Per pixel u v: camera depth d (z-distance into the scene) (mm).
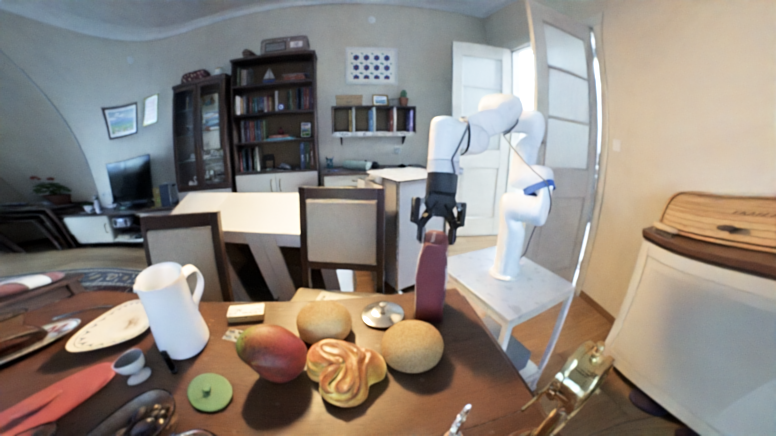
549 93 1464
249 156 2808
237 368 467
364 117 3097
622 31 1136
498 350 532
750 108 815
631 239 1348
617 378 998
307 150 2827
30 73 2207
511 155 2935
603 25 1241
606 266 1598
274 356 412
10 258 2230
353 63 2889
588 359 201
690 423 735
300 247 1269
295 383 454
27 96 2256
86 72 2238
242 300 1742
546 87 1432
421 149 3316
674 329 734
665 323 758
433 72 3058
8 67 2188
